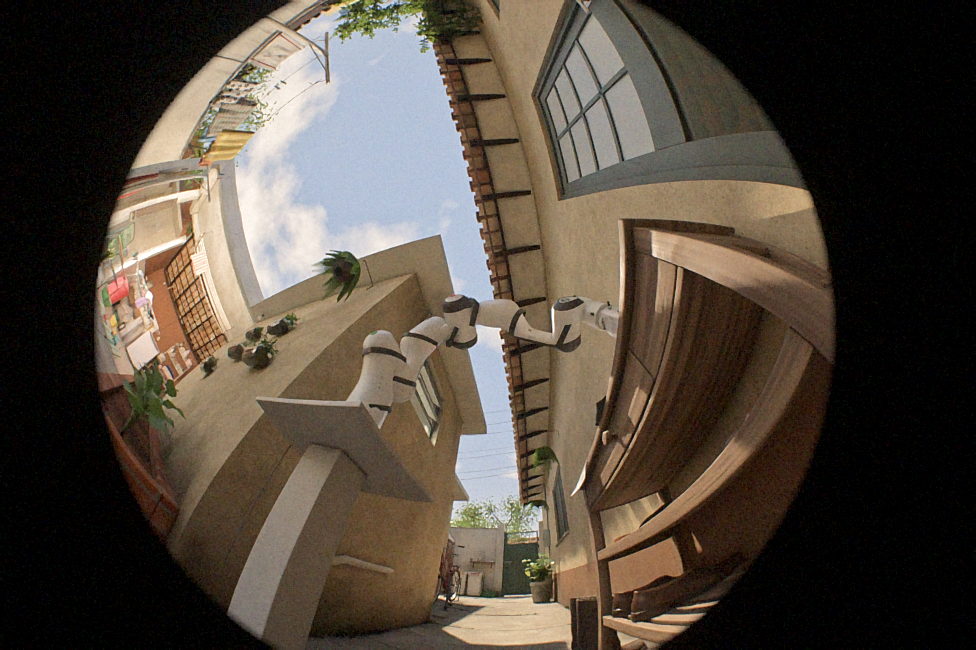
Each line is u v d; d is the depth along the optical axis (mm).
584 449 1460
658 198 404
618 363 337
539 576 2015
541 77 713
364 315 1131
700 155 203
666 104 198
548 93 797
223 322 2953
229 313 2934
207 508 156
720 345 186
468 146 1775
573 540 1441
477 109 1581
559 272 1768
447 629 547
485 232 2258
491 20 589
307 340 972
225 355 1329
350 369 955
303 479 281
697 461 311
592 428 1293
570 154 967
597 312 615
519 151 1779
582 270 1220
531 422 3447
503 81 1337
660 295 211
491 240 2086
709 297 163
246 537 216
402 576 757
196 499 142
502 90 1427
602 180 742
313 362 735
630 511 614
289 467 496
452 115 1640
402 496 425
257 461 388
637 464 323
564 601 1095
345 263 1432
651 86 194
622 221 239
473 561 3702
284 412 330
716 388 220
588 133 668
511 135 1700
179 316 2585
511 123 1629
